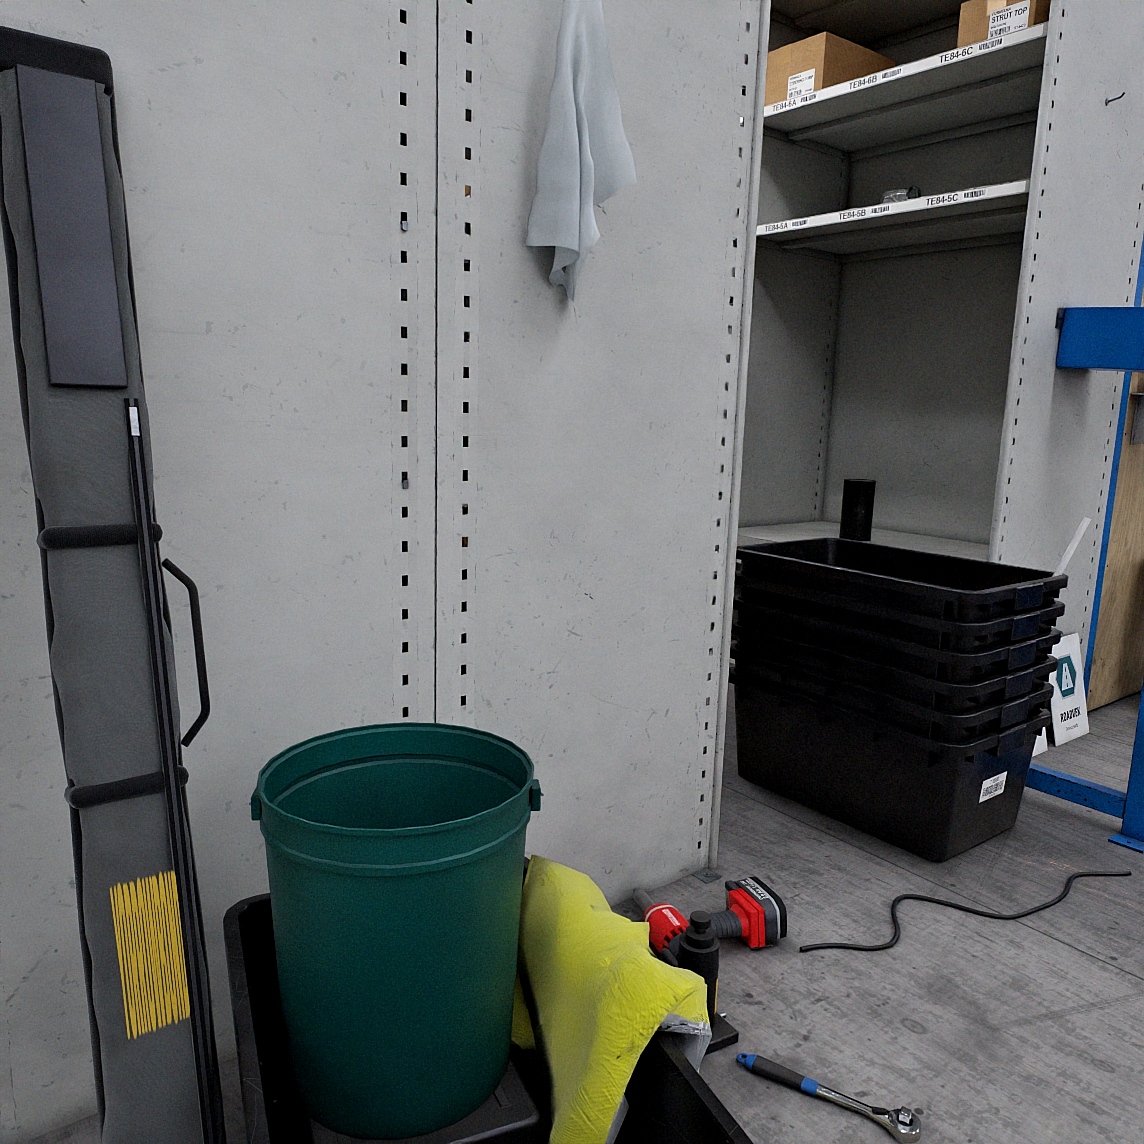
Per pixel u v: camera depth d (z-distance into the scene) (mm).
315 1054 956
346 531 1267
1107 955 1604
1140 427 2760
